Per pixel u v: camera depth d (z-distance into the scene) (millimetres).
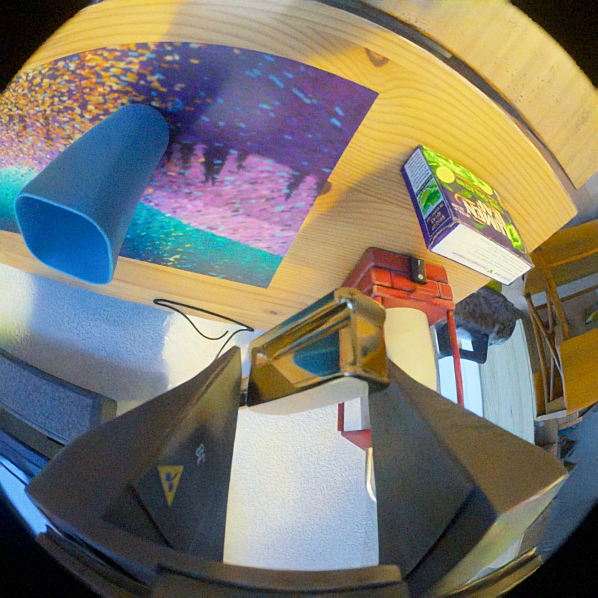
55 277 316
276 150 162
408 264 243
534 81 83
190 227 229
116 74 95
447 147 145
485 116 116
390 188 184
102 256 127
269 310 367
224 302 354
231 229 232
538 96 93
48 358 303
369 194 191
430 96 116
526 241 207
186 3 64
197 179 183
